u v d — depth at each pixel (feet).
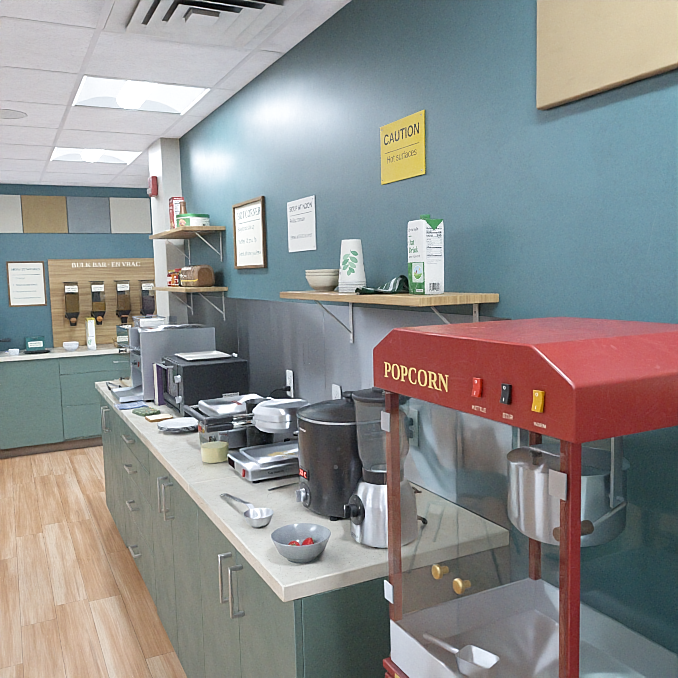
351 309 7.941
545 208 5.054
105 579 11.753
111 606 10.781
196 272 12.141
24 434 19.912
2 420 19.620
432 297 5.294
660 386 3.012
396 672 4.322
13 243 21.144
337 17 7.805
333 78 7.998
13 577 11.924
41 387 20.019
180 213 13.188
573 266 4.846
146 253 22.976
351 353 8.039
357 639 5.056
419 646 4.114
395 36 6.734
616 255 4.502
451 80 5.971
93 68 9.686
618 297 4.510
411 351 3.877
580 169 4.728
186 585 7.931
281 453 7.599
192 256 14.404
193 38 8.382
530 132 5.141
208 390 10.272
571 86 4.648
